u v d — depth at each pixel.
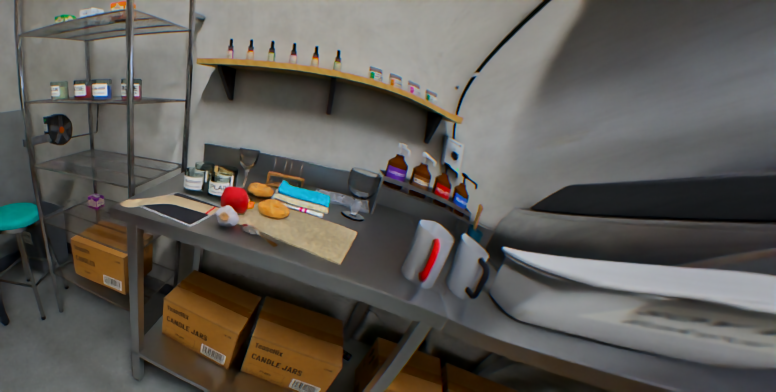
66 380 1.307
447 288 0.517
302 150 1.066
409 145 0.821
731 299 0.310
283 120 1.053
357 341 1.245
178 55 1.147
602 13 0.484
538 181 0.577
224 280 1.570
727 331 0.326
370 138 0.900
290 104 1.010
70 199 1.977
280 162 1.120
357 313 1.158
